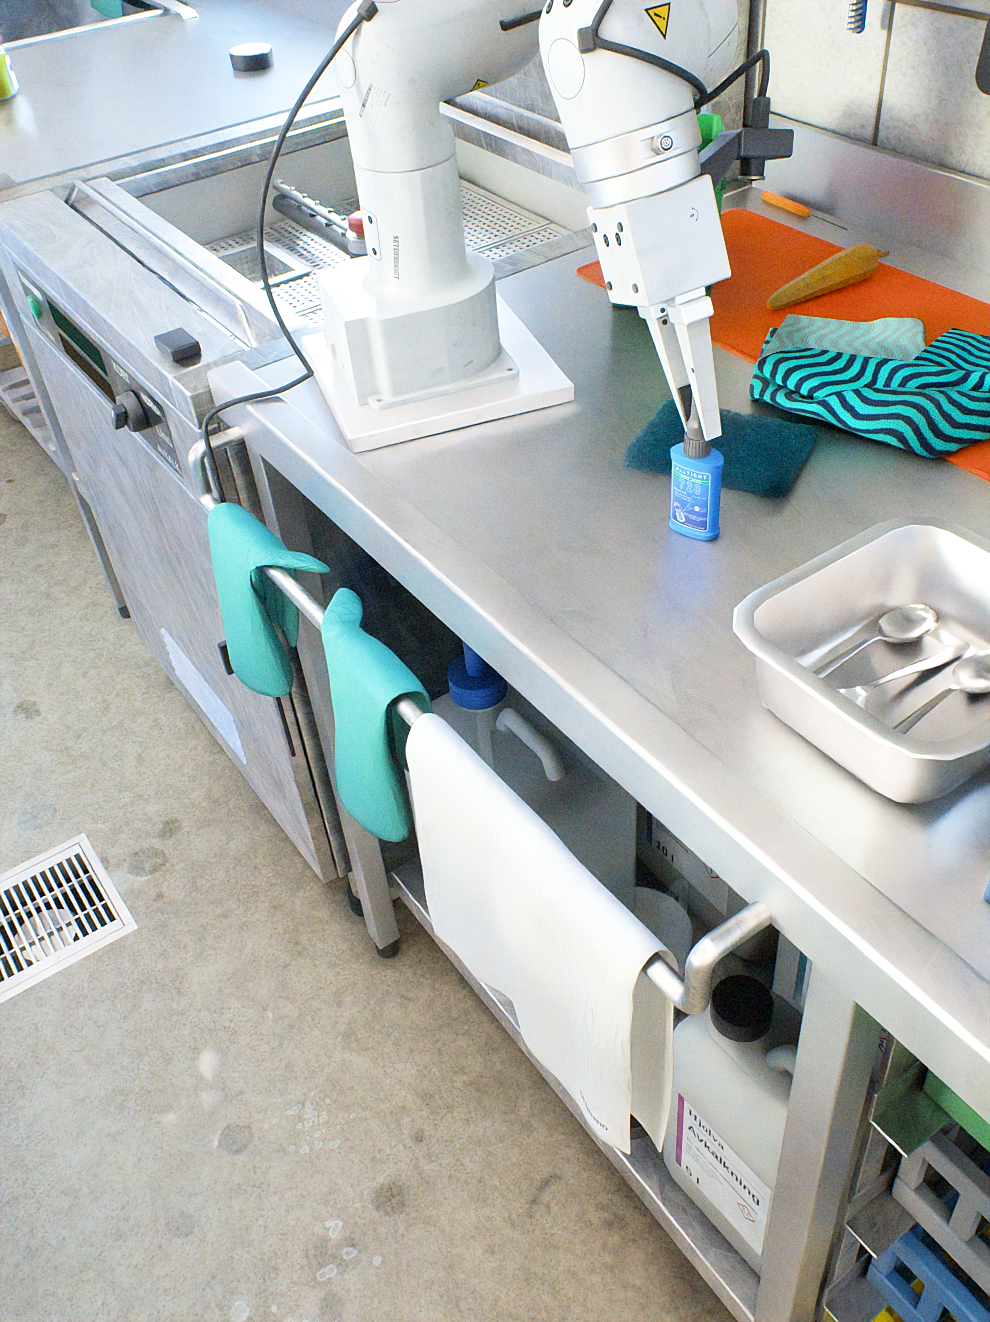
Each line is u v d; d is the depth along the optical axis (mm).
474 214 1639
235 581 1013
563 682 725
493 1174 1383
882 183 1176
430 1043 1513
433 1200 1366
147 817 1835
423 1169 1393
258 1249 1340
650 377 1023
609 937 685
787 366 960
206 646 1498
